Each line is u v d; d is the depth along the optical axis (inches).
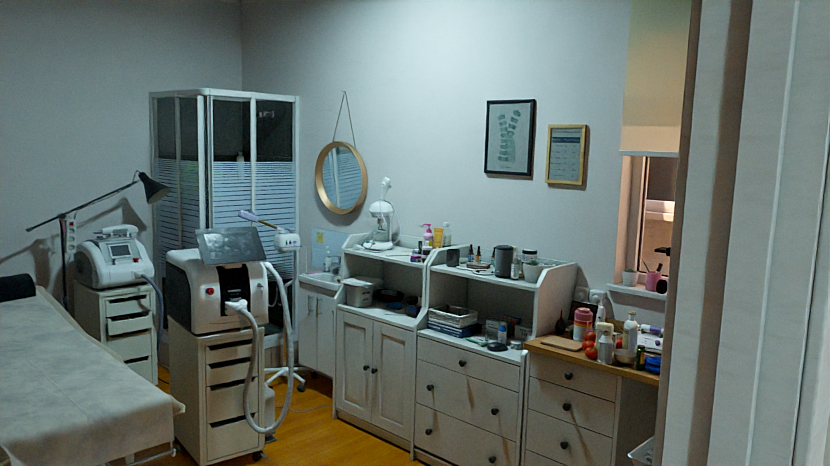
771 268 19.82
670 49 110.31
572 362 106.92
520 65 131.72
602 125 120.58
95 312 158.39
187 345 128.91
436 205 150.54
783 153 19.33
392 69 156.62
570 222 126.88
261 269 130.35
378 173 163.01
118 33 172.48
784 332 19.72
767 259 19.46
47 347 117.03
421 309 136.27
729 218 20.53
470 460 126.24
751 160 19.52
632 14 114.43
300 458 137.05
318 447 142.19
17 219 159.74
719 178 20.64
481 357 122.19
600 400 105.27
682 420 22.12
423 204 153.34
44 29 159.32
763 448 20.41
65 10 162.31
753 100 19.35
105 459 89.69
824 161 18.65
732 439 20.58
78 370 106.04
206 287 123.15
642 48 113.60
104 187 174.40
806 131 18.88
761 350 20.13
